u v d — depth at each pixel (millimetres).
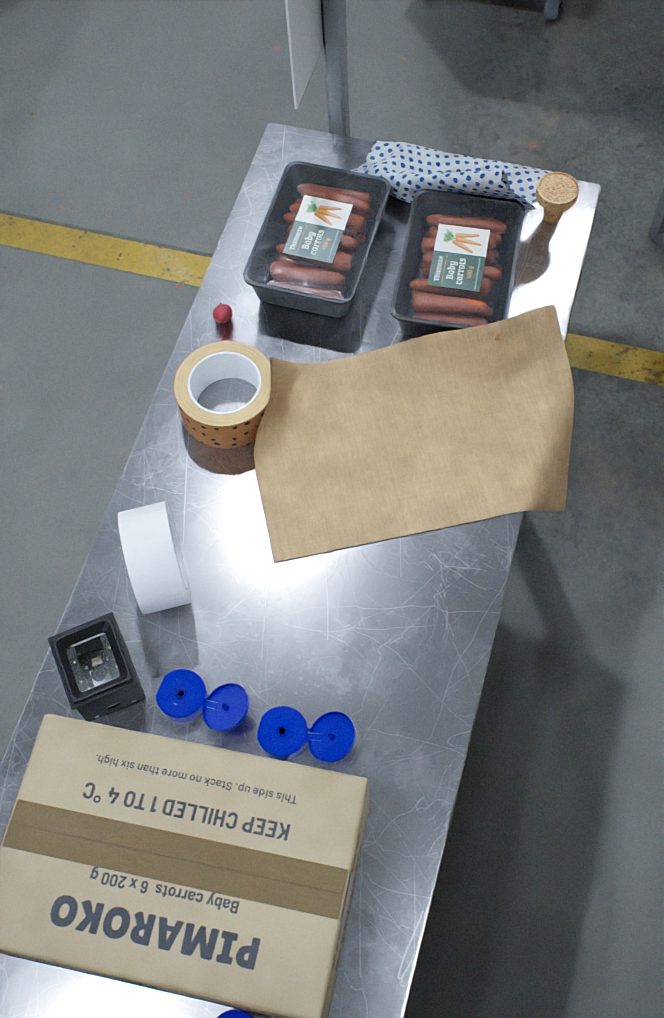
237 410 1240
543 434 1273
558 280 1367
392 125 2480
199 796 994
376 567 1206
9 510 2086
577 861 1777
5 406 2187
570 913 1743
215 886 959
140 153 2467
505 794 1827
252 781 999
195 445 1280
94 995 1027
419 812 1090
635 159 2415
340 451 1269
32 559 2040
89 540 2053
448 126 2474
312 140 1480
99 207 2403
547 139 2448
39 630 1979
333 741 1099
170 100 2535
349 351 1331
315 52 1375
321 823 980
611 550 2012
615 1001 1686
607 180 2392
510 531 1220
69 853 975
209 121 2503
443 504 1236
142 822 986
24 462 2130
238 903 953
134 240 2360
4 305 2296
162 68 2581
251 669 1160
